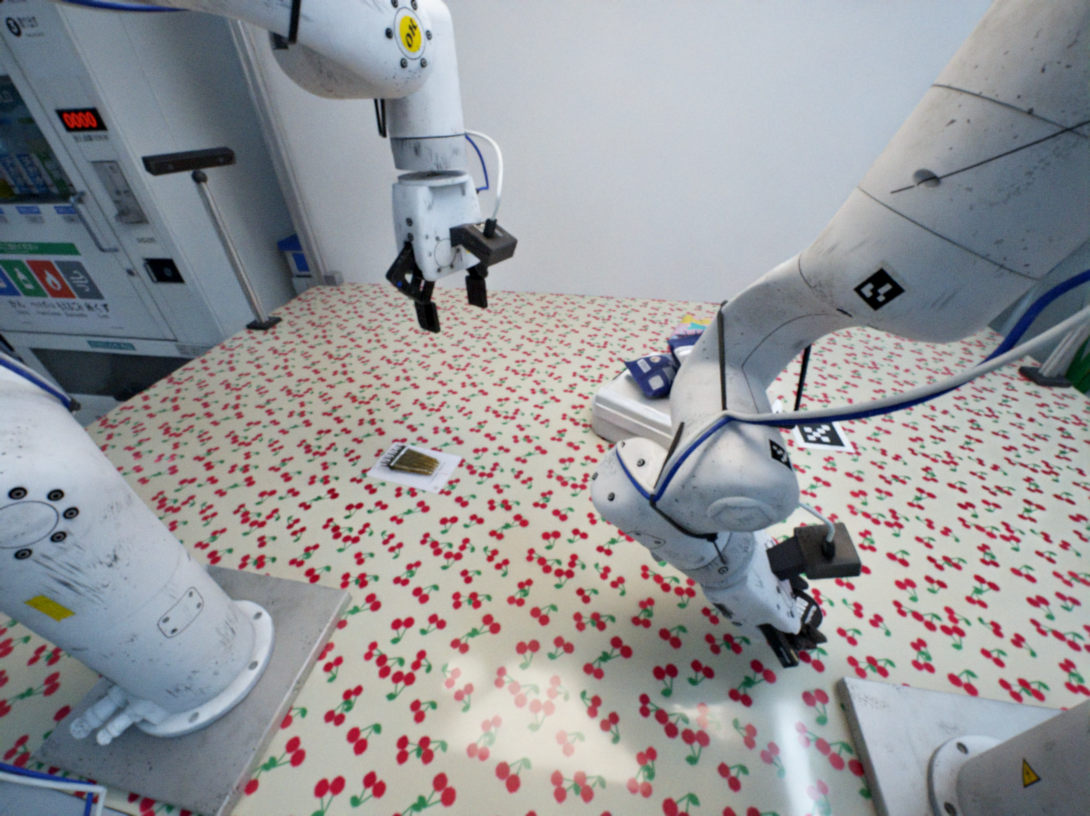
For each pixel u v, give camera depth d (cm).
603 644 45.2
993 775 30.0
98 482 27.0
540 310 113.8
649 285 116.6
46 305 142.1
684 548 33.3
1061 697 40.0
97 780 34.9
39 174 118.0
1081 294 159.1
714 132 93.5
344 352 97.0
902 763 35.1
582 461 67.5
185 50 118.5
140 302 135.6
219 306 136.7
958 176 15.4
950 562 52.1
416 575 51.9
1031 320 15.7
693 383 32.4
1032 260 15.7
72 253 127.9
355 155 109.9
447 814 34.4
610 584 50.7
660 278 115.0
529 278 121.6
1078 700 39.7
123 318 140.7
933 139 16.0
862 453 68.0
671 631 46.1
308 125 107.5
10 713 40.0
